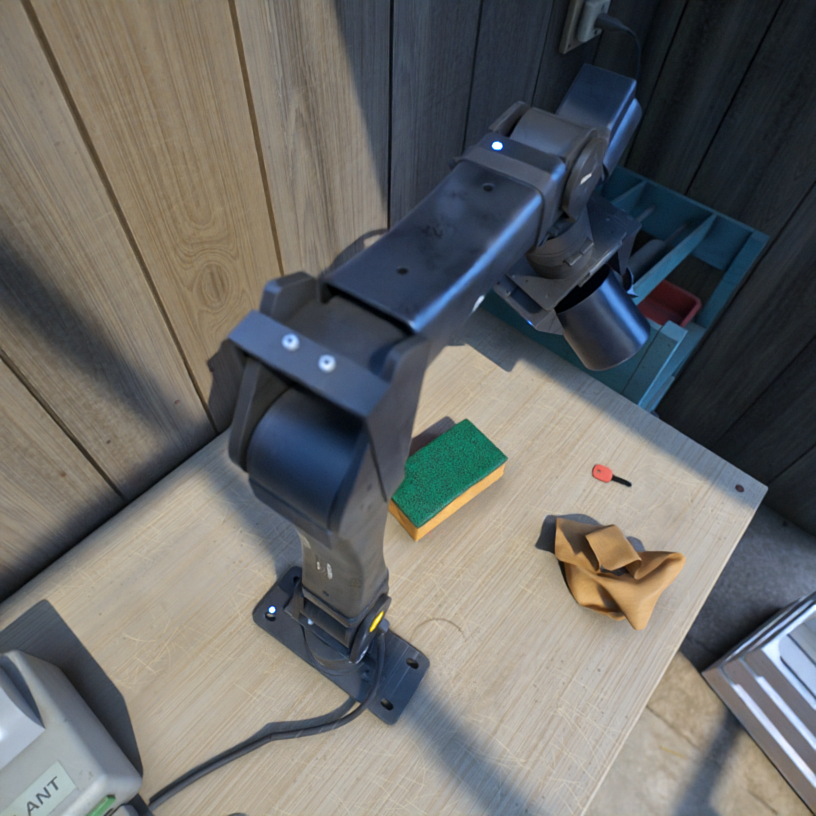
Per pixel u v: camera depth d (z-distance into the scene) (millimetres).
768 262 1223
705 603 1471
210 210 558
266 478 301
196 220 552
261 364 282
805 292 1211
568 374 850
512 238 324
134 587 646
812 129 1027
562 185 359
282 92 542
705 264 1316
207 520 695
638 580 634
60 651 605
